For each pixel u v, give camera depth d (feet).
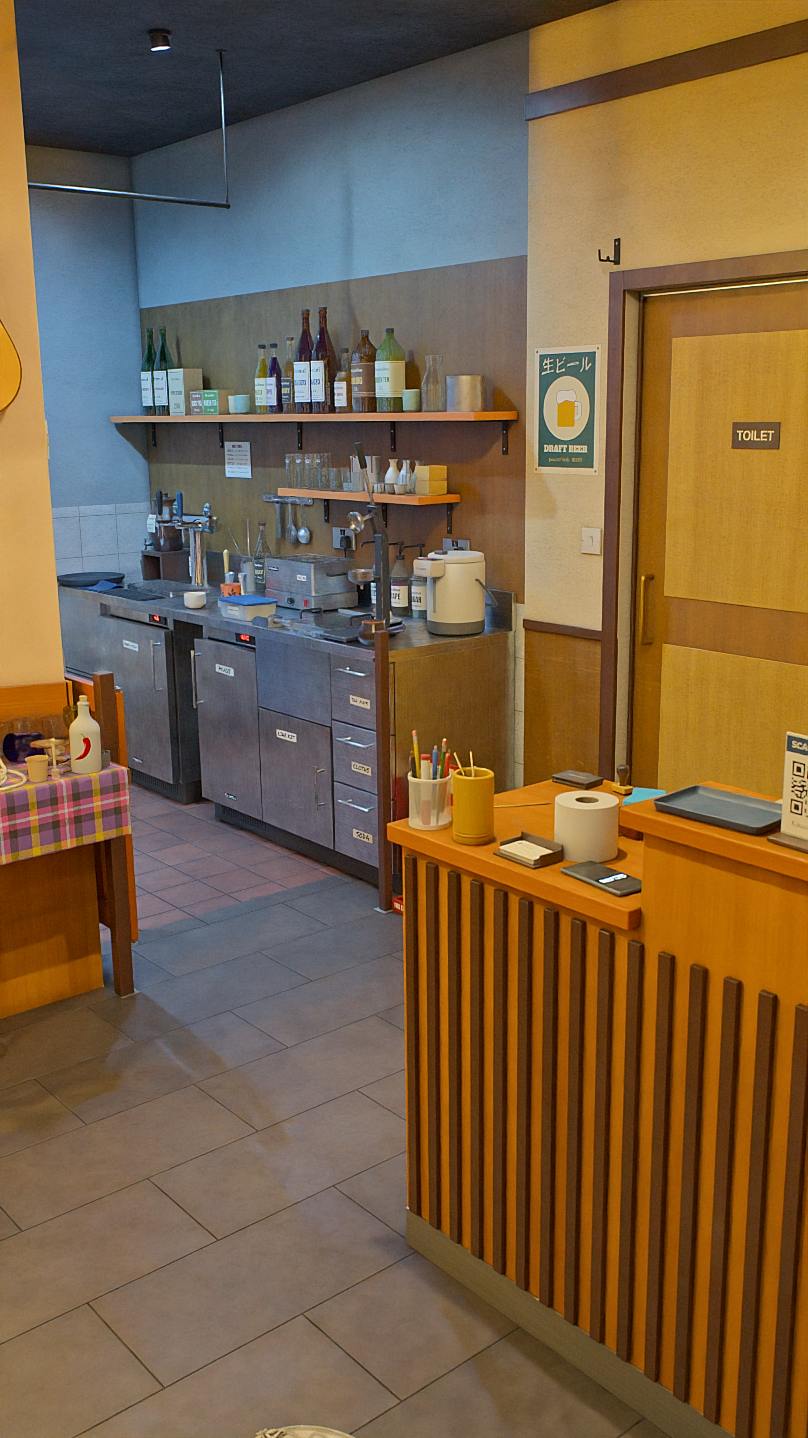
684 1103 6.669
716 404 13.193
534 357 14.668
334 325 17.337
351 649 14.680
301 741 15.983
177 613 17.567
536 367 14.663
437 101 15.209
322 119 16.860
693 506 13.611
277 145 17.673
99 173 20.341
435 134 15.320
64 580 20.221
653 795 8.349
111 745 12.134
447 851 7.730
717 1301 6.706
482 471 15.603
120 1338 7.998
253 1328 8.069
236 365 19.261
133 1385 7.610
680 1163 6.808
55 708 12.443
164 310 20.567
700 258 12.775
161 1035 11.892
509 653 15.569
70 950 12.615
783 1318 6.386
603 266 13.712
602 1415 7.333
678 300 13.366
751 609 13.273
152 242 20.523
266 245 18.223
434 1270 8.589
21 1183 9.629
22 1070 11.292
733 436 13.082
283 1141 10.135
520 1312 8.029
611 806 7.353
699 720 13.992
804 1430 6.446
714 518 13.431
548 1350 7.845
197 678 17.688
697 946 6.486
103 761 11.757
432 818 7.983
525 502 15.133
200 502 20.641
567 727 15.183
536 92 13.956
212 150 18.868
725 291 12.919
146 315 21.013
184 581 20.580
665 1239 6.980
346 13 13.330
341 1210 9.249
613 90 13.179
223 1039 11.800
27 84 16.001
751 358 12.796
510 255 14.705
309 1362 7.774
